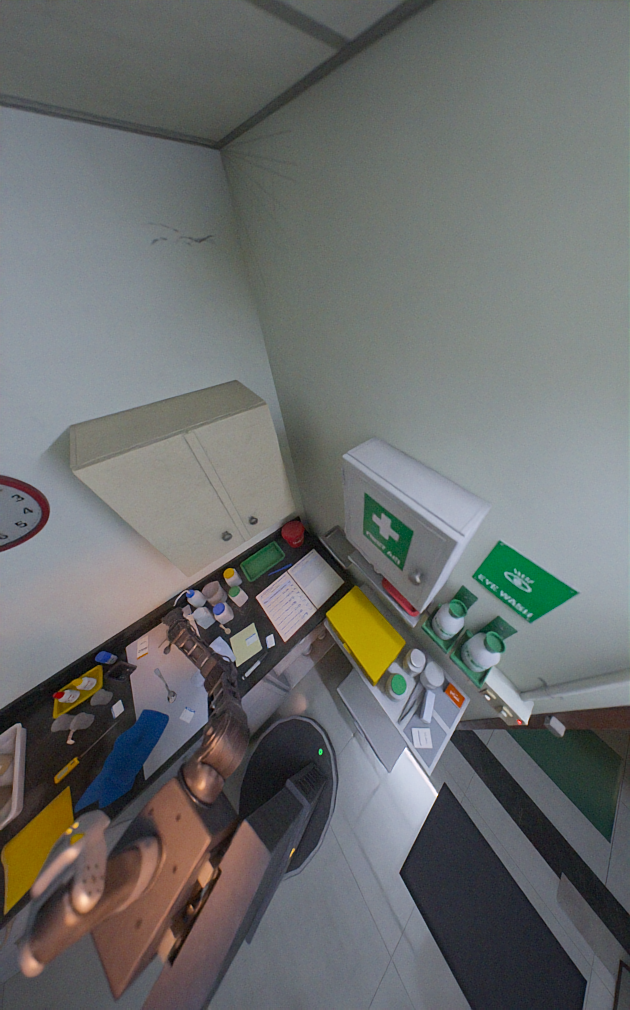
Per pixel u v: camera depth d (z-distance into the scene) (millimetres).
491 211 302
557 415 346
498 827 1301
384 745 1303
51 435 686
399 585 719
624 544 356
